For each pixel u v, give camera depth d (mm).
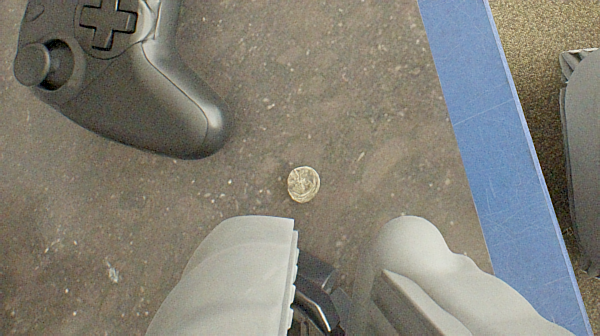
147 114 200
